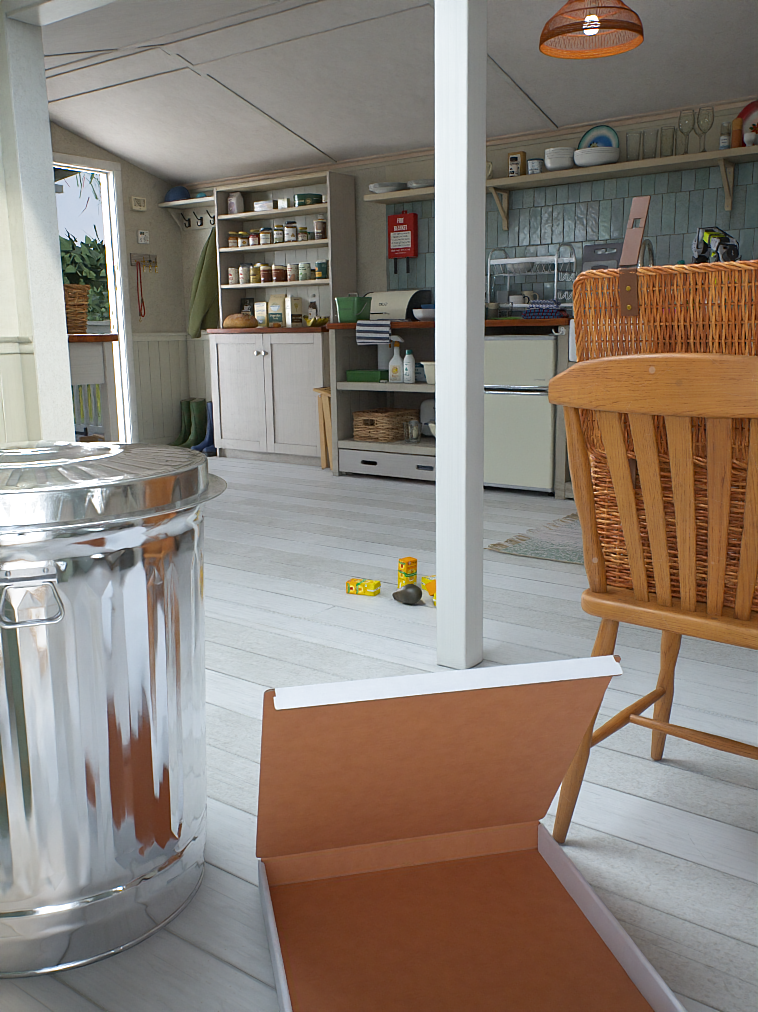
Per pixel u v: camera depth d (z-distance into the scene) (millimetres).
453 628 2393
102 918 1311
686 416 1298
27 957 1288
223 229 6324
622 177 4868
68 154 6096
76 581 1200
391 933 1366
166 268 6819
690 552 1388
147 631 1283
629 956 1267
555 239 5137
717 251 4170
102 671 1243
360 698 1164
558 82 4540
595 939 1347
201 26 4200
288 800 1360
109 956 1332
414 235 5637
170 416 6974
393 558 3580
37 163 3189
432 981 1266
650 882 1487
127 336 6575
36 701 1212
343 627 2767
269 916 1333
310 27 4382
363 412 5602
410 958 1312
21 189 3153
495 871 1515
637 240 1392
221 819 1695
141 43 4440
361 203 5882
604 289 1434
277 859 1480
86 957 1316
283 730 1227
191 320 6591
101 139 6139
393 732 1284
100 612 1226
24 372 3319
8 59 3079
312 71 4795
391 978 1273
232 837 1635
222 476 5656
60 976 1296
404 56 4512
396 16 4166
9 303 3275
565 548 3665
